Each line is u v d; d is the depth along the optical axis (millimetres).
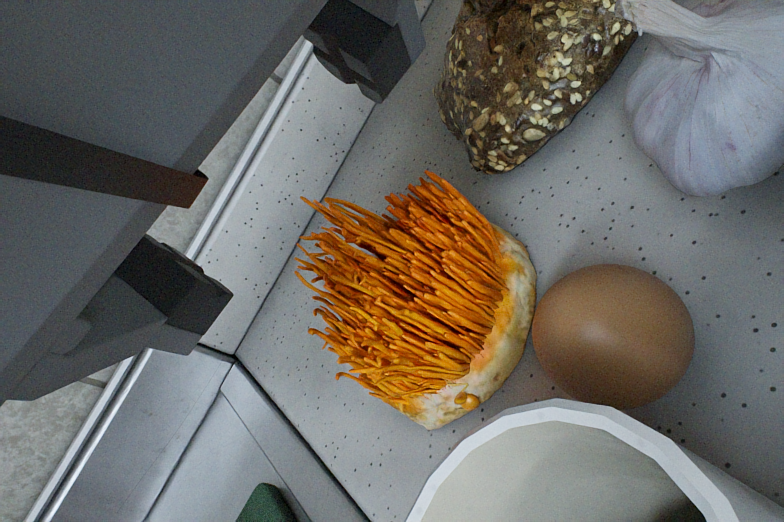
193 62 75
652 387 180
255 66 83
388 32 122
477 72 292
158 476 410
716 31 184
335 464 303
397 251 268
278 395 361
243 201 392
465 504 142
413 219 265
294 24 85
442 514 139
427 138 361
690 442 195
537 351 190
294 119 394
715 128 189
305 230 419
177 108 77
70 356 100
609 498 156
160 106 75
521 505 149
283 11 82
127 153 75
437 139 354
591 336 171
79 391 385
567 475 146
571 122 285
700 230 220
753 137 187
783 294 194
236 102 85
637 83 210
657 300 180
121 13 65
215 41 76
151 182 77
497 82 282
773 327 192
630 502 159
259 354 395
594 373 174
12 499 384
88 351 103
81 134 69
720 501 98
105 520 401
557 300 181
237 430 383
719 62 186
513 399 246
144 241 122
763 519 105
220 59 78
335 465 303
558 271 256
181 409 405
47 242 73
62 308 81
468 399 246
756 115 186
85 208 75
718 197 221
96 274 83
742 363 194
